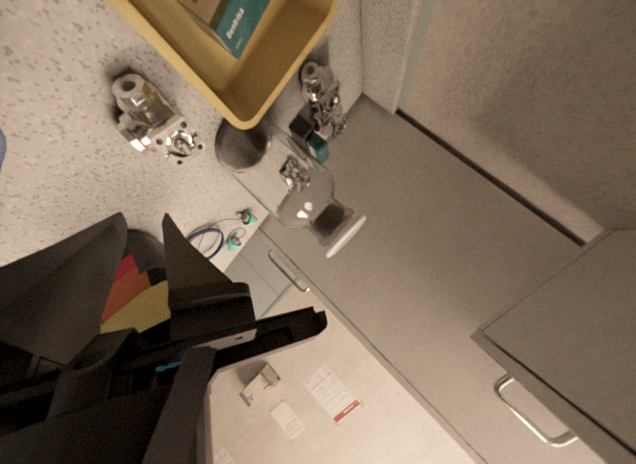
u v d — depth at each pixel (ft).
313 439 3.784
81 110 0.514
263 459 4.129
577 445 1.202
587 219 1.039
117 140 0.610
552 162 0.934
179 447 0.169
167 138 0.563
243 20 0.483
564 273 1.000
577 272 0.949
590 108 0.689
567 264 1.025
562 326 0.823
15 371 0.185
